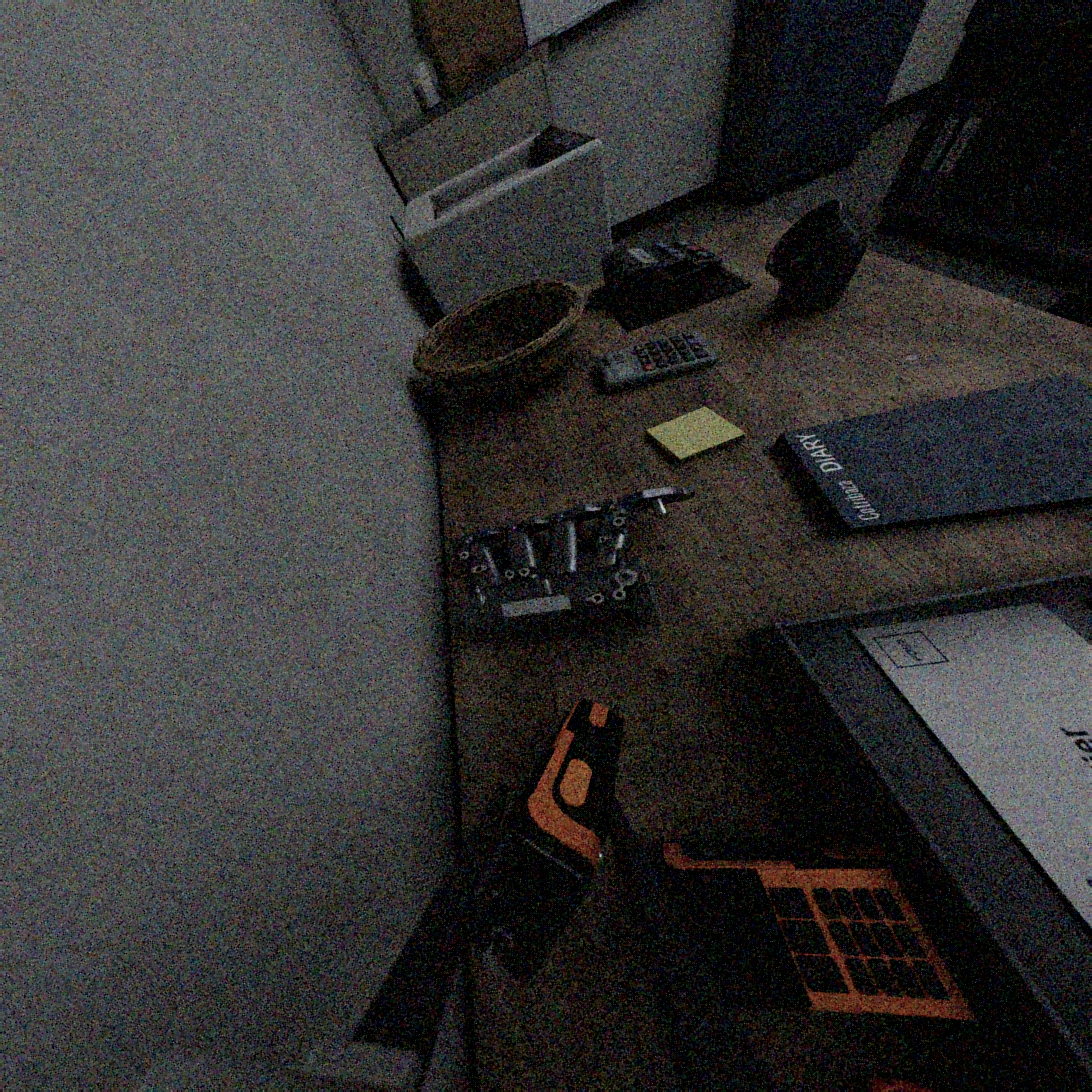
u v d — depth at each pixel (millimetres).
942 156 1290
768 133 1760
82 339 166
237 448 221
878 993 145
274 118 471
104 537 146
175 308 219
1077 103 1262
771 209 1966
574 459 421
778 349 408
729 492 330
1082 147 1008
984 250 1271
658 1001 71
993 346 321
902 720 208
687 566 305
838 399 345
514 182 604
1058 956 153
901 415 297
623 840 111
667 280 488
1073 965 151
